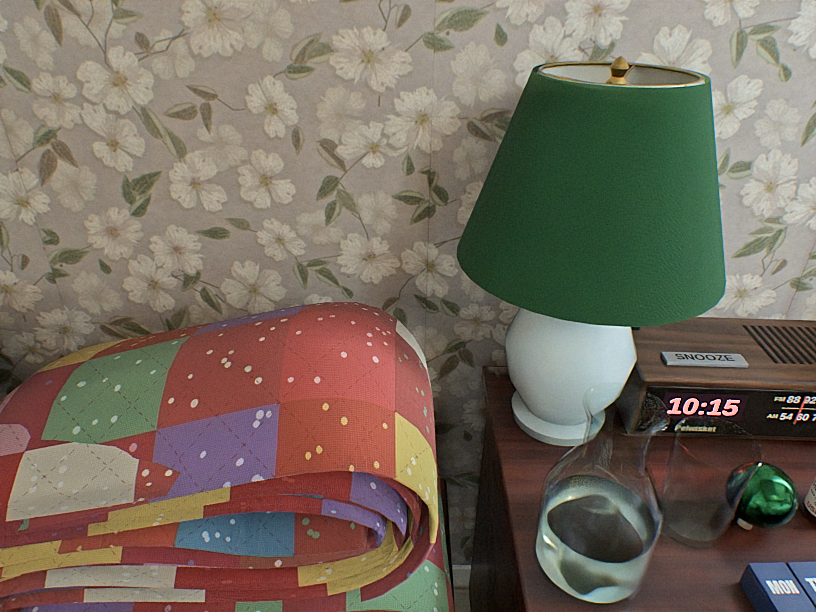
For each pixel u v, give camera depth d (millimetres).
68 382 500
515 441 625
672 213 441
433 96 614
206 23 580
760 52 592
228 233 694
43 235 696
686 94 426
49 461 447
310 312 506
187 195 670
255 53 594
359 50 592
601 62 532
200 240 698
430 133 634
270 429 418
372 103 618
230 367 455
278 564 456
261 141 639
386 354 468
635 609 462
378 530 436
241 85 609
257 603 488
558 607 462
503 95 614
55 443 457
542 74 469
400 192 668
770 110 621
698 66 599
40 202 675
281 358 450
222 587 468
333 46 590
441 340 770
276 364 447
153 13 576
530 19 577
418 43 589
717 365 608
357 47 591
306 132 634
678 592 475
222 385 446
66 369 524
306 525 461
